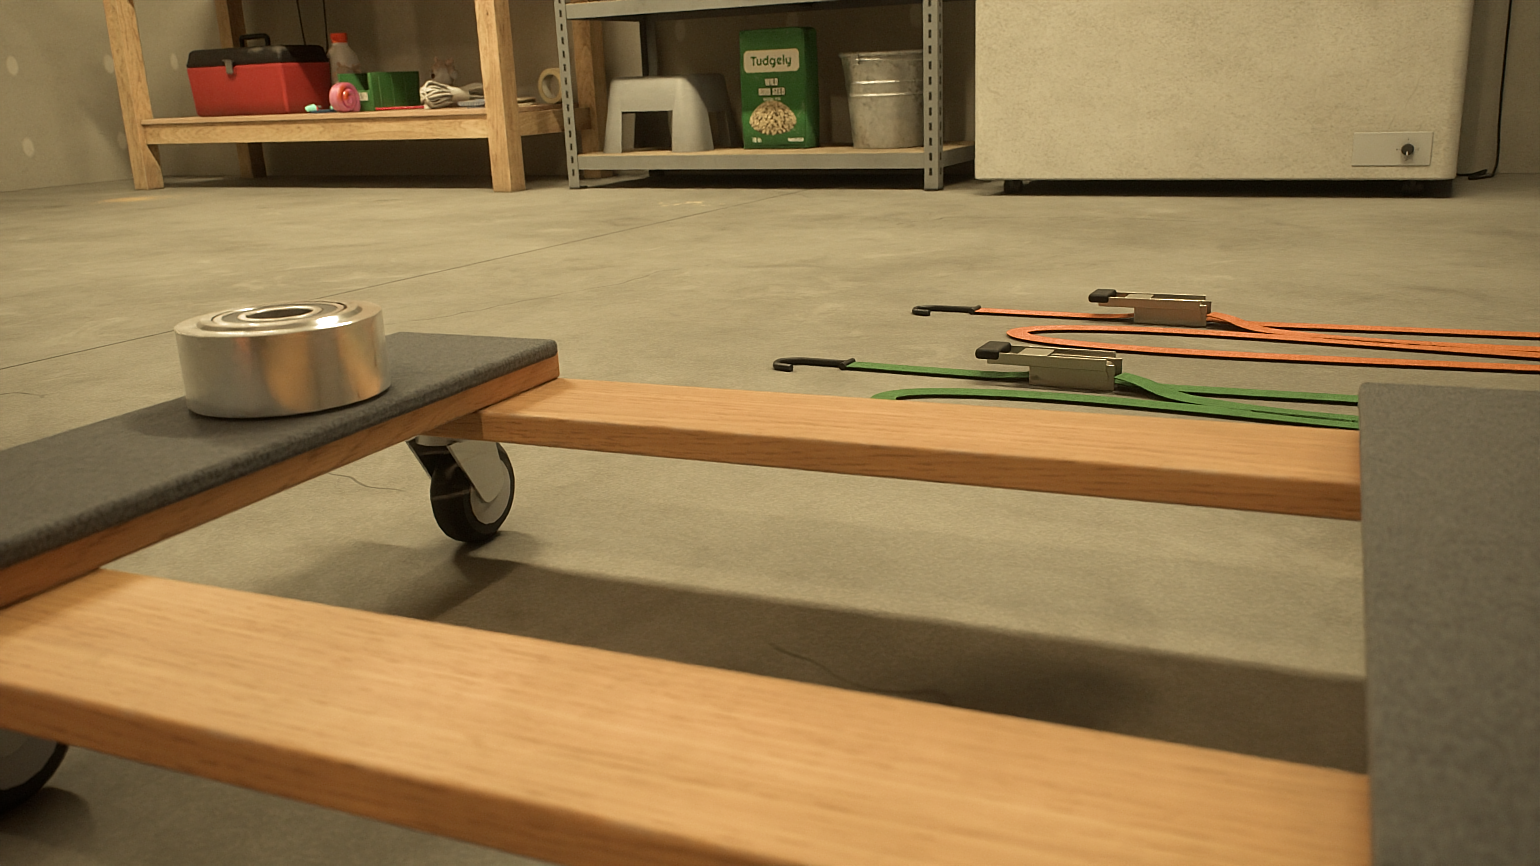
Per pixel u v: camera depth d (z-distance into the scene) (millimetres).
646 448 747
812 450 703
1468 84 3125
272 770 399
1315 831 329
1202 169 2862
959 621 740
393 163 4805
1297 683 650
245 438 644
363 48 4729
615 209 3186
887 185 3521
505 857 533
